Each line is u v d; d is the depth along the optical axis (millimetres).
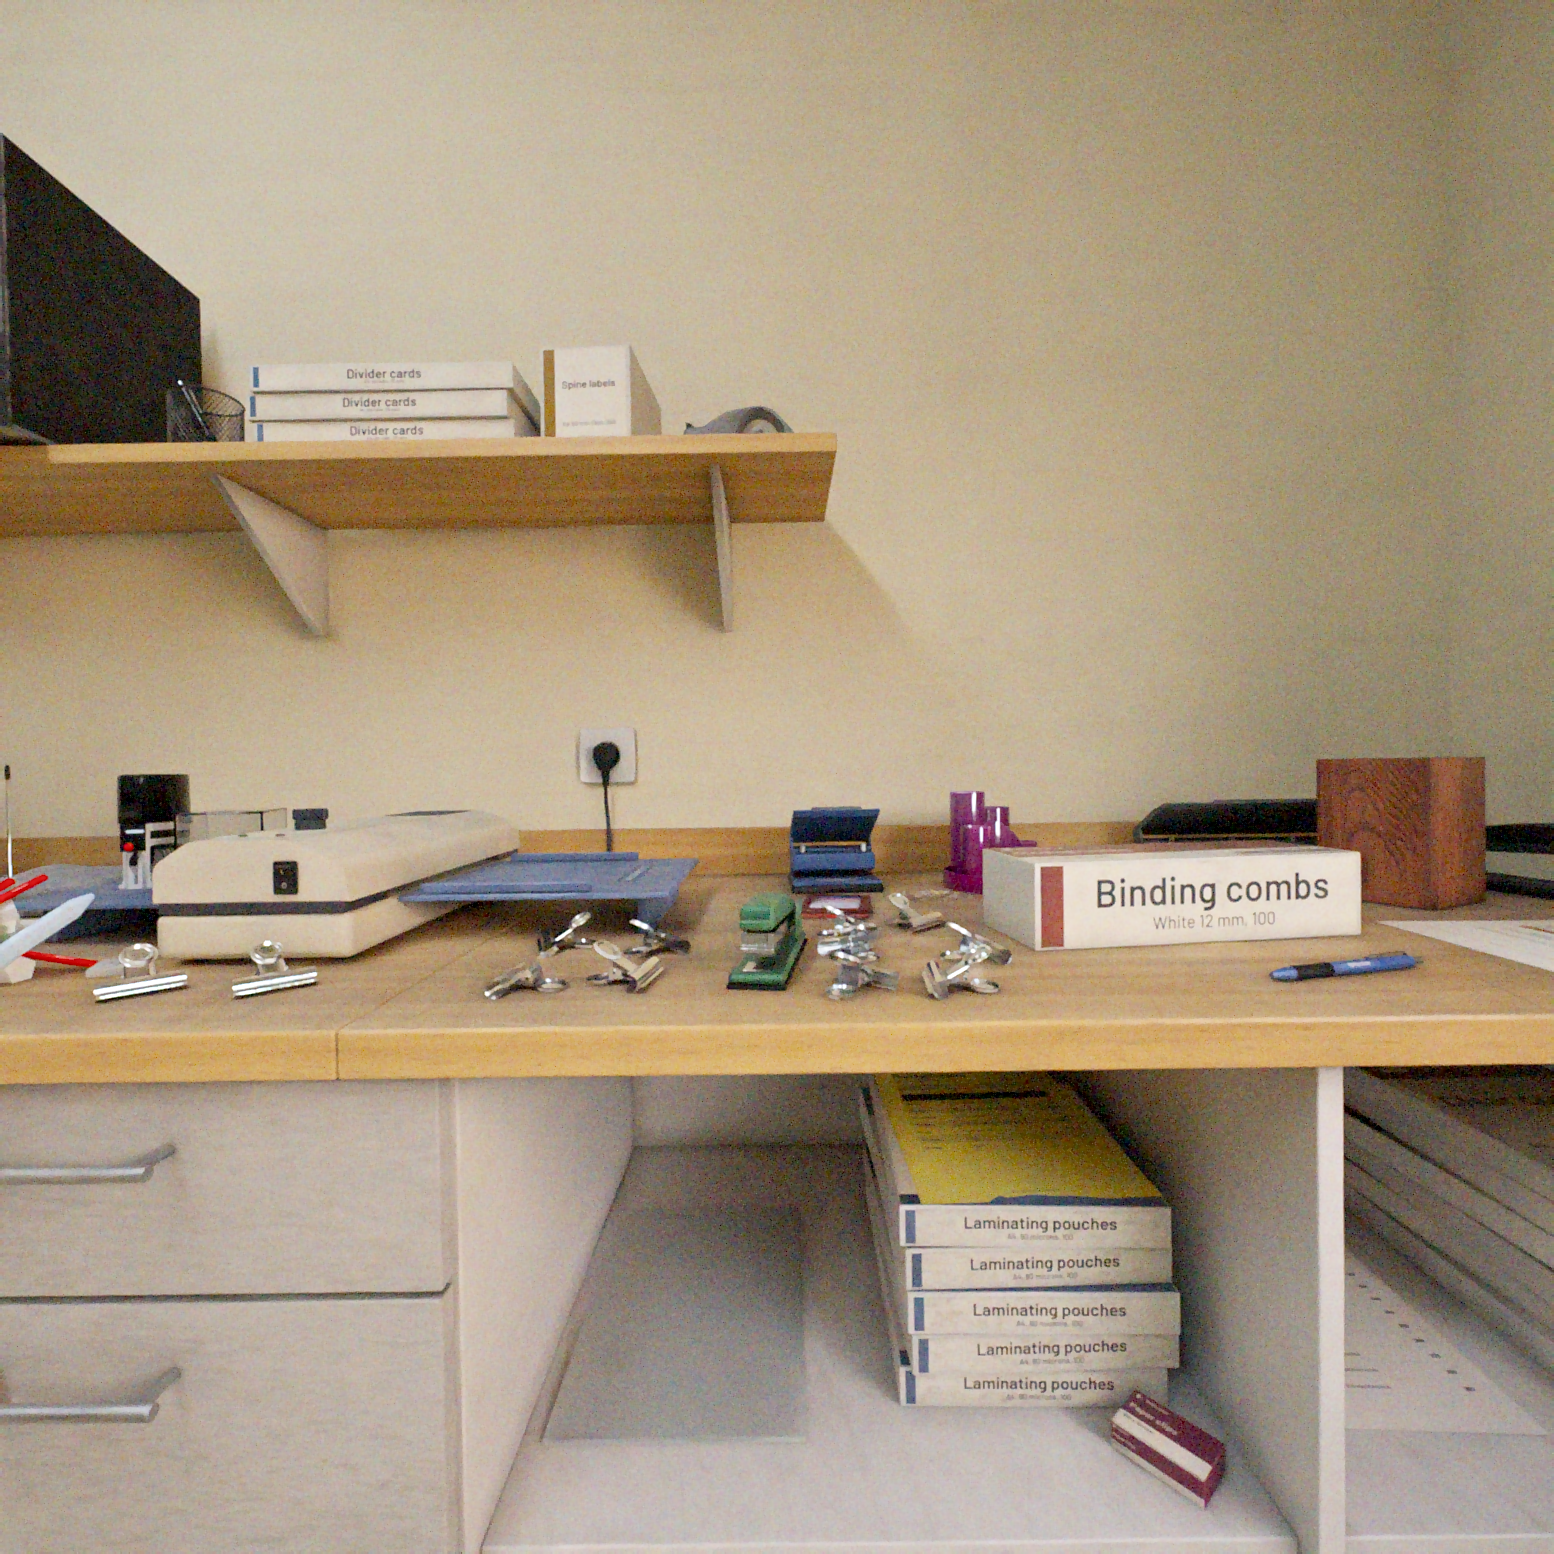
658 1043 456
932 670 1107
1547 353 958
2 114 1101
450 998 518
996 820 981
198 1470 481
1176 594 1104
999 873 689
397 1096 478
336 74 1098
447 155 1099
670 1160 1030
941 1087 848
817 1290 772
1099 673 1106
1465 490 1075
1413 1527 526
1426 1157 788
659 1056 457
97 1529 482
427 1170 478
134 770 1112
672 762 1110
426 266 1102
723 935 698
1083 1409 626
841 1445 596
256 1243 479
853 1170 998
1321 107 1095
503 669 1109
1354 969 539
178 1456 481
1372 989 508
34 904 684
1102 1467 574
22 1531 482
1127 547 1103
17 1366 480
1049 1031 456
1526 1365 664
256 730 1111
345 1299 481
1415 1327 709
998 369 1101
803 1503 549
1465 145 1068
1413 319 1098
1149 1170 727
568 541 1106
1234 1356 593
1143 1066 456
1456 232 1084
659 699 1108
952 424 1102
